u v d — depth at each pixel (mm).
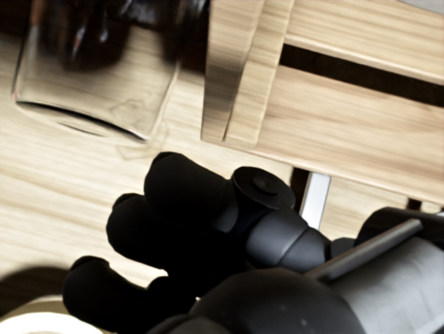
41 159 359
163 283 130
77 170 361
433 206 381
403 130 275
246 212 108
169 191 106
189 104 373
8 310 347
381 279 69
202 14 400
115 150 365
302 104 274
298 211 372
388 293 67
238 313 55
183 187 106
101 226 358
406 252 74
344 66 404
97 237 357
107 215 359
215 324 54
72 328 306
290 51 403
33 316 304
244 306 55
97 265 122
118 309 121
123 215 118
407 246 75
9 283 349
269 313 54
